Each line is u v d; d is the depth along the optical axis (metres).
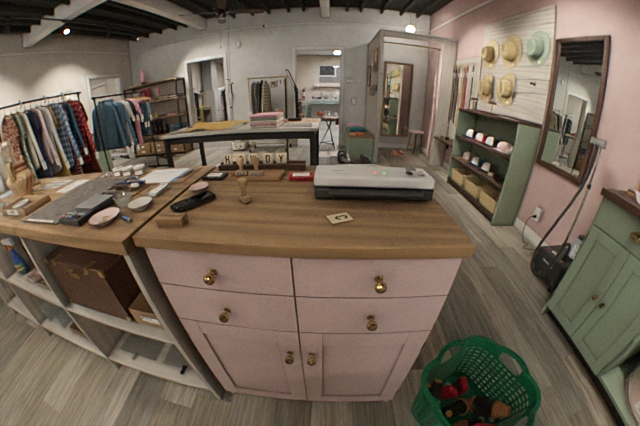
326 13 3.741
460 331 1.180
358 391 0.784
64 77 2.625
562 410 0.628
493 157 2.544
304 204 0.589
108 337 0.853
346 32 4.110
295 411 0.843
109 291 0.584
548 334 1.039
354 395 0.801
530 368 0.885
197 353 0.724
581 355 0.821
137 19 2.838
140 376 0.874
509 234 2.068
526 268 1.603
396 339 0.590
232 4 3.395
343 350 0.631
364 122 4.986
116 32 3.071
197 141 1.991
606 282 0.728
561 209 1.539
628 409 0.401
